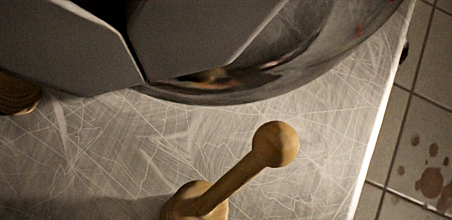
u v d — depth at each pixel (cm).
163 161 29.9
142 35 11.4
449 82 144.9
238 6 11.1
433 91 143.2
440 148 139.8
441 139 140.4
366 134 32.6
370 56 33.9
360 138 32.5
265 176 30.8
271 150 19.3
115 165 29.3
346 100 32.9
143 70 13.5
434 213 135.3
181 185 29.8
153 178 29.6
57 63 11.7
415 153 138.0
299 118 32.0
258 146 19.5
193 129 30.6
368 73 33.6
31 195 28.1
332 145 32.0
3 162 28.2
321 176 31.5
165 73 13.1
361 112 32.9
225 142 30.8
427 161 138.2
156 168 29.7
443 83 144.4
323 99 32.6
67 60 11.6
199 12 11.0
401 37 34.7
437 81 144.2
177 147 30.2
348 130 32.5
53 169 28.6
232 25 11.8
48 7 9.9
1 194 27.8
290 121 31.9
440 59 146.0
